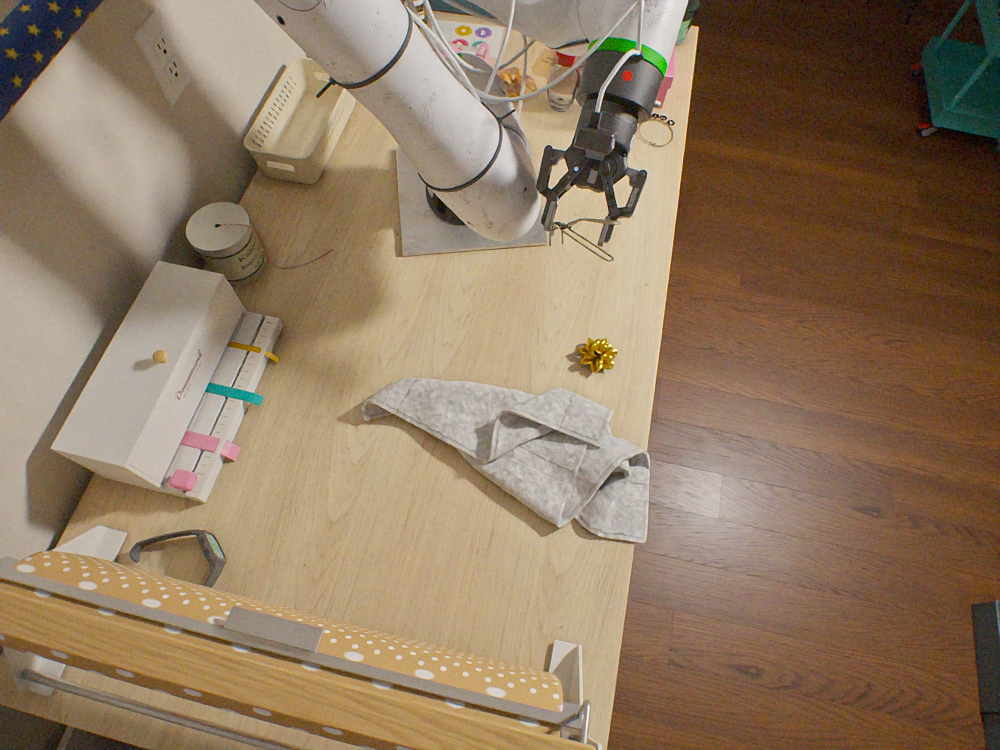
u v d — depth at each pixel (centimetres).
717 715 142.2
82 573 66.2
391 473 89.4
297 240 107.2
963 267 203.6
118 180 82.9
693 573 156.5
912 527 163.6
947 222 212.2
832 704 143.9
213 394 91.2
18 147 66.8
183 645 55.0
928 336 190.9
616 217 78.8
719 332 188.6
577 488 87.7
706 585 155.3
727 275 198.3
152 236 92.3
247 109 109.9
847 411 178.3
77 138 74.6
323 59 58.1
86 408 78.8
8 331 70.8
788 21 259.3
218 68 99.0
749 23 257.4
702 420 175.4
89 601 62.8
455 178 74.8
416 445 91.4
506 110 87.9
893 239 207.8
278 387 94.7
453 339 99.6
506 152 76.8
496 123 75.7
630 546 85.9
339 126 116.4
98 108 76.7
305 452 90.3
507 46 132.2
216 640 62.1
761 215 210.1
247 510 86.2
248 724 74.6
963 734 141.7
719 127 228.4
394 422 92.9
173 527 84.8
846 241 206.5
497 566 84.1
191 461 86.6
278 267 104.1
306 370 96.2
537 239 107.9
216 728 71.2
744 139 226.2
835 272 200.5
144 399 79.7
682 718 141.7
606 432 91.8
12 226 68.3
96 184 79.2
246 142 107.4
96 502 85.8
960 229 211.1
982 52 235.3
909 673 147.4
